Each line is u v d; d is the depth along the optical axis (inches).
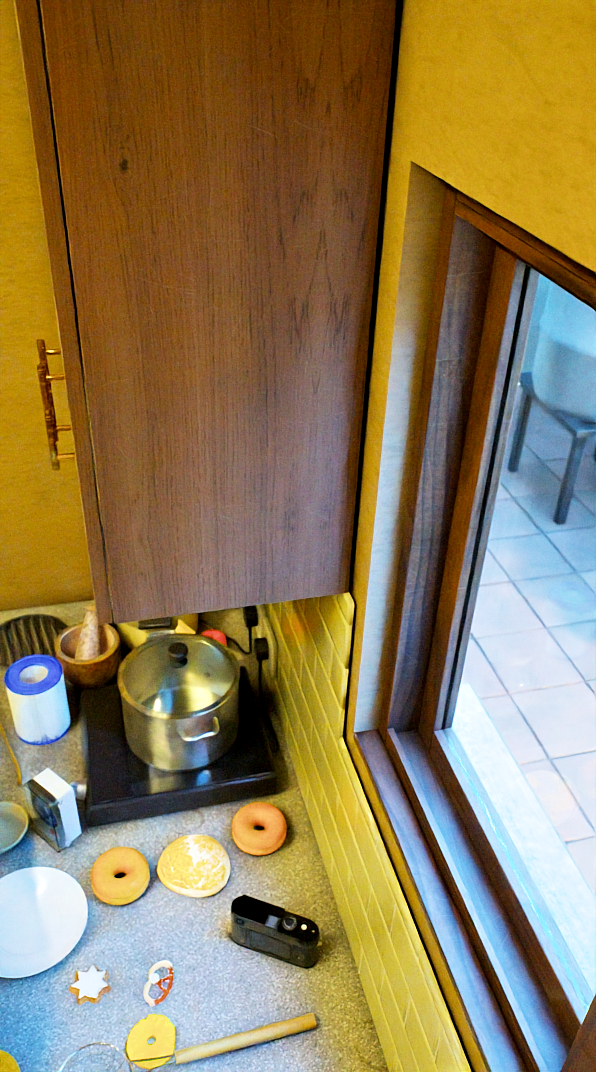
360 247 33.79
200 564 40.72
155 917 53.74
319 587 43.25
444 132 27.49
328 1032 48.30
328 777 52.52
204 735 56.39
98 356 33.83
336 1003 49.62
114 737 62.32
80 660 66.88
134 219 31.24
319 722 53.10
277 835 57.09
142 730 58.45
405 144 30.67
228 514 39.48
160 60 28.59
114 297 32.67
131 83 28.77
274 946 50.95
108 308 32.85
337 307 34.99
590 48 19.62
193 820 59.67
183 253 32.33
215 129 30.17
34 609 77.87
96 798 57.91
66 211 30.55
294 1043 47.78
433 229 32.01
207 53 28.79
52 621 75.50
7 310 62.93
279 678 64.69
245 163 31.04
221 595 42.08
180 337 34.17
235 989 50.17
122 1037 47.86
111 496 37.52
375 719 46.95
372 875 45.05
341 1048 47.62
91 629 68.97
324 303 34.76
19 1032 47.97
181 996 49.77
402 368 35.03
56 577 77.13
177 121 29.74
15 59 54.30
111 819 58.52
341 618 45.08
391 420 36.32
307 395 36.95
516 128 23.17
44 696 62.39
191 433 36.69
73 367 33.92
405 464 37.77
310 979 50.73
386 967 44.50
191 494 38.41
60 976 50.59
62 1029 48.15
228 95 29.65
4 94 55.23
